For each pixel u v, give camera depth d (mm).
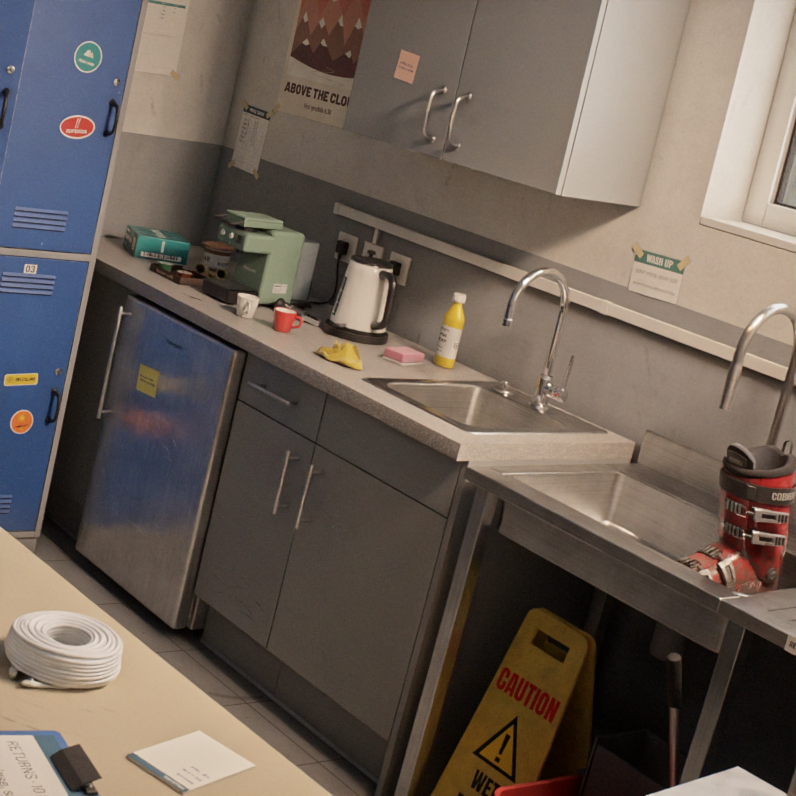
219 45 5108
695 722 3483
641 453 3645
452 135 3877
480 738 3370
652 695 3590
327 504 3755
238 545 4031
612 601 3647
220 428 4088
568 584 3682
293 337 4094
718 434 3508
